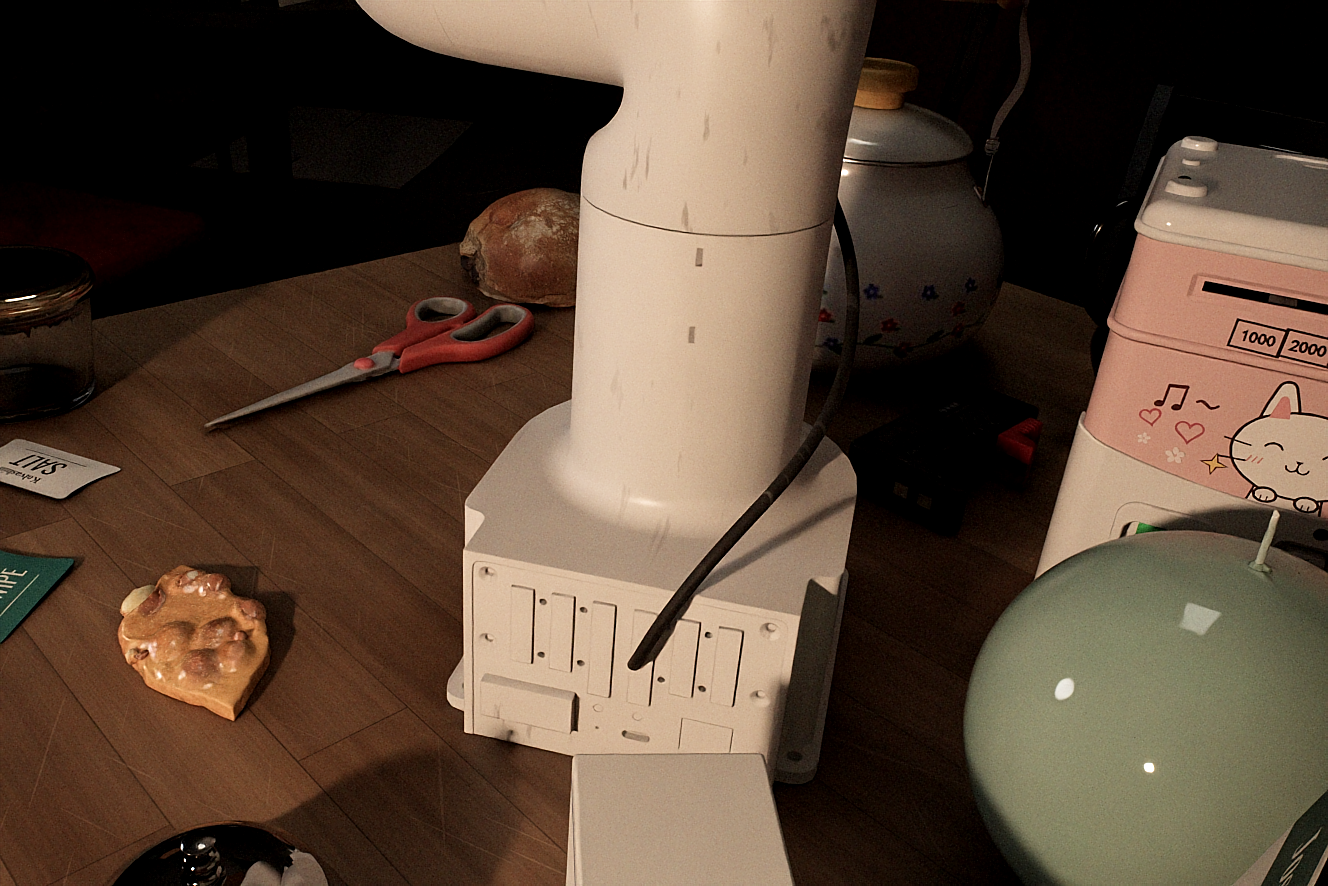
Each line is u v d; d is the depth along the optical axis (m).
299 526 0.501
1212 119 1.131
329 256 2.918
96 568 0.465
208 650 0.412
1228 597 0.287
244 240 2.980
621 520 0.379
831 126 0.333
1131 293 0.369
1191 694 0.275
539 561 0.357
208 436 0.565
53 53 4.823
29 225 1.616
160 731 0.387
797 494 0.398
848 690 0.428
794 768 0.383
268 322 0.690
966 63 1.817
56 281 0.552
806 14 0.307
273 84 2.089
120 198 1.778
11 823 0.350
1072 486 0.402
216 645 0.416
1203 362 0.366
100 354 0.637
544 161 3.826
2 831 0.347
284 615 0.446
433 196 3.412
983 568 0.505
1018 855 0.310
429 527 0.506
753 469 0.378
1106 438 0.389
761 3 0.303
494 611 0.368
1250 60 2.671
